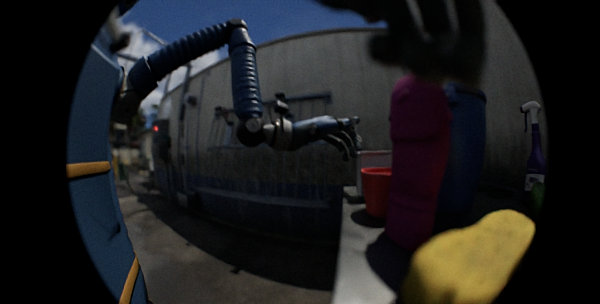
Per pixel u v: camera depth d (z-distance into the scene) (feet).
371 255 0.508
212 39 1.024
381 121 3.838
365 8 0.265
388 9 0.230
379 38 0.218
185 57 0.924
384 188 0.818
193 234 3.903
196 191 5.751
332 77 4.149
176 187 6.338
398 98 0.578
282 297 2.061
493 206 0.433
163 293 0.988
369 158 1.277
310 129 1.281
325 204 3.172
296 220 4.498
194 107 5.734
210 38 1.004
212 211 5.487
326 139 1.671
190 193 5.790
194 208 5.883
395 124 0.614
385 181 0.810
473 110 0.494
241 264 3.003
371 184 0.879
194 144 5.701
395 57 0.249
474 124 0.506
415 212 0.476
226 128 4.700
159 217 4.224
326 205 3.161
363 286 0.341
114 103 0.387
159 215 4.397
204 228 4.531
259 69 4.769
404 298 0.208
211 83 5.428
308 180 4.381
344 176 4.124
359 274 0.406
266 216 4.766
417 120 0.468
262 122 1.140
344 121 1.376
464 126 0.548
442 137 0.385
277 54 4.592
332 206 4.215
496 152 0.785
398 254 0.468
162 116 6.880
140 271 0.301
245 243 4.069
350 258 0.513
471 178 0.554
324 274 2.817
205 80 5.561
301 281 2.593
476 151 0.523
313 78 4.292
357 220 0.877
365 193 0.951
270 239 4.479
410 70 0.202
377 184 0.843
